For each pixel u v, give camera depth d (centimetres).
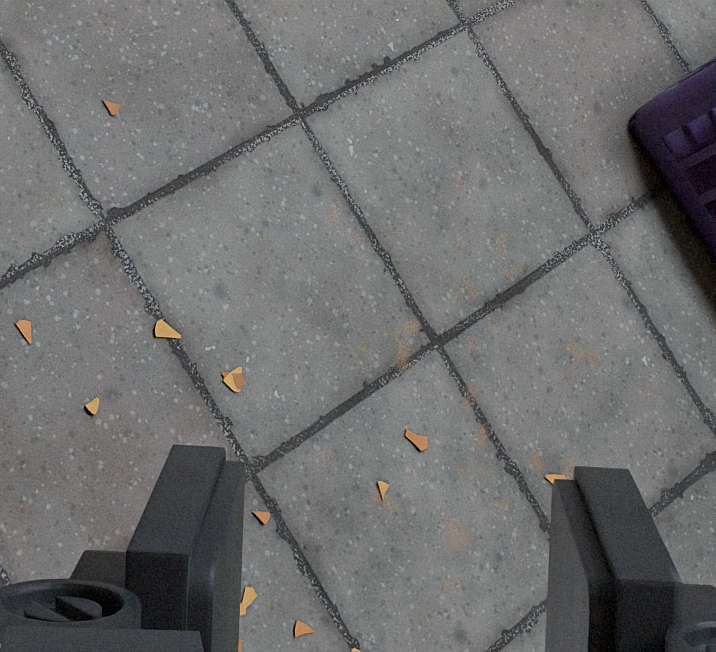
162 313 144.6
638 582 16.2
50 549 133.4
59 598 16.2
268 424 145.4
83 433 137.8
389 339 153.6
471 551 149.8
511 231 163.8
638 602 16.2
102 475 137.3
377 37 164.8
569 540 18.2
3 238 140.6
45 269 141.3
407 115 163.1
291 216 153.5
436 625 145.9
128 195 147.0
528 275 162.9
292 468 145.0
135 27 153.2
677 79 180.4
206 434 142.6
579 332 163.3
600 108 174.2
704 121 177.8
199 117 152.9
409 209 159.5
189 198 149.6
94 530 135.5
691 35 183.5
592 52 176.4
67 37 149.7
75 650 12.3
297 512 143.8
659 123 171.3
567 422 159.1
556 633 19.1
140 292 144.4
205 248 148.6
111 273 143.8
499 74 169.9
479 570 149.5
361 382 150.8
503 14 172.8
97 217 145.0
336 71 161.2
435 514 149.5
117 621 15.5
